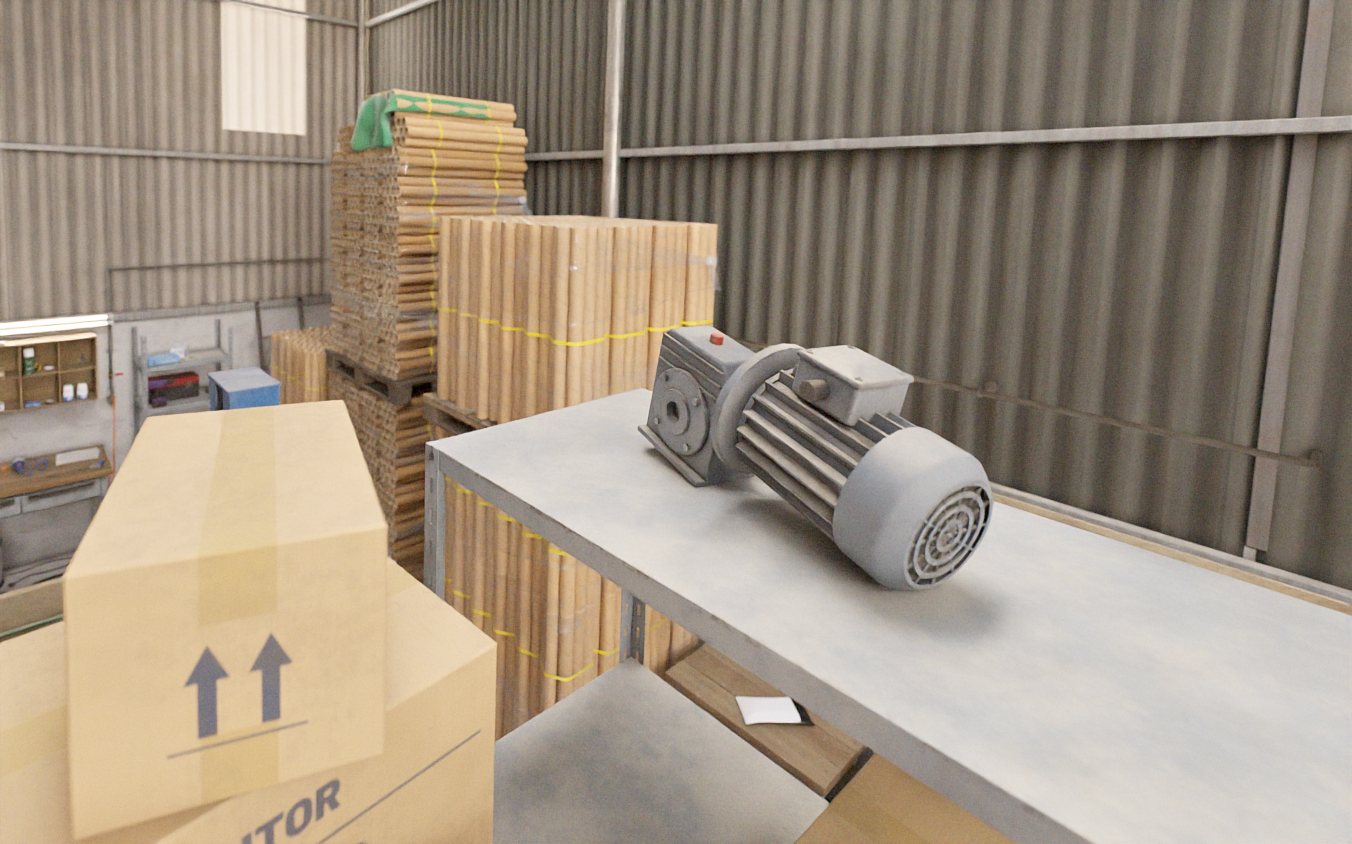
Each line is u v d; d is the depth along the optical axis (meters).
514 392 2.965
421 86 5.789
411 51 5.868
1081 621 0.612
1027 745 0.471
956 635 0.588
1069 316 2.358
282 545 0.450
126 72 5.313
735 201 3.369
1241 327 2.017
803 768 2.543
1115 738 0.479
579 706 1.225
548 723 1.184
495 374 3.089
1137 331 2.201
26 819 0.435
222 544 0.444
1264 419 1.991
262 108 6.007
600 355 2.748
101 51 5.206
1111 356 2.272
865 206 2.892
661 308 2.978
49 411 5.154
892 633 0.589
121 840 0.422
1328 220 1.879
